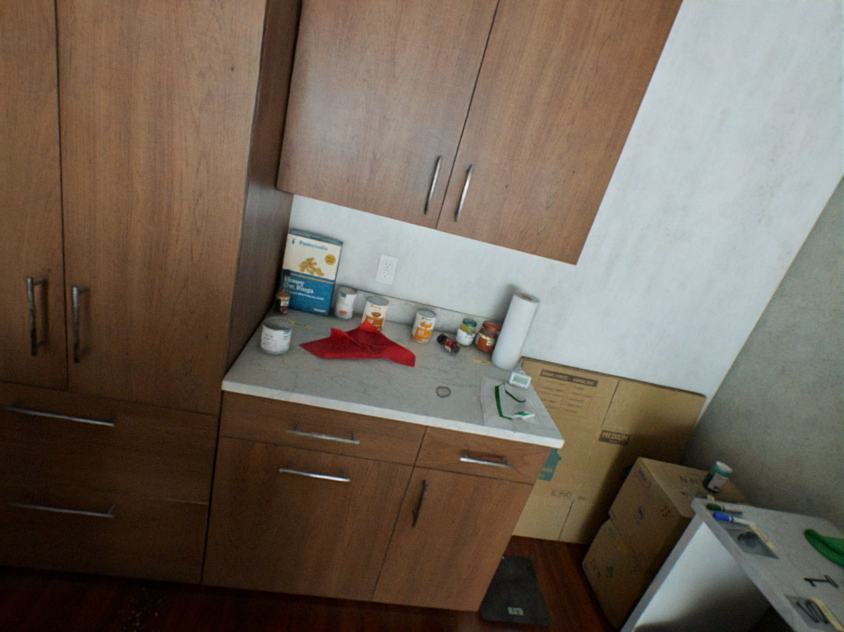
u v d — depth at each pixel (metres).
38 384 1.106
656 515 1.658
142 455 1.213
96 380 1.115
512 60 1.172
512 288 1.781
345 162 1.235
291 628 1.465
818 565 1.271
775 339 1.838
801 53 1.532
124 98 0.885
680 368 2.000
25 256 0.986
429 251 1.694
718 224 1.749
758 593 1.574
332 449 1.258
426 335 1.647
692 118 1.585
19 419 1.139
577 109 1.232
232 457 1.240
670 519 1.589
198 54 0.867
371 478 1.310
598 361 1.949
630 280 1.811
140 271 1.020
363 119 1.197
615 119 1.251
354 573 1.457
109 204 0.959
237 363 1.203
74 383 1.114
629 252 1.763
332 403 1.168
